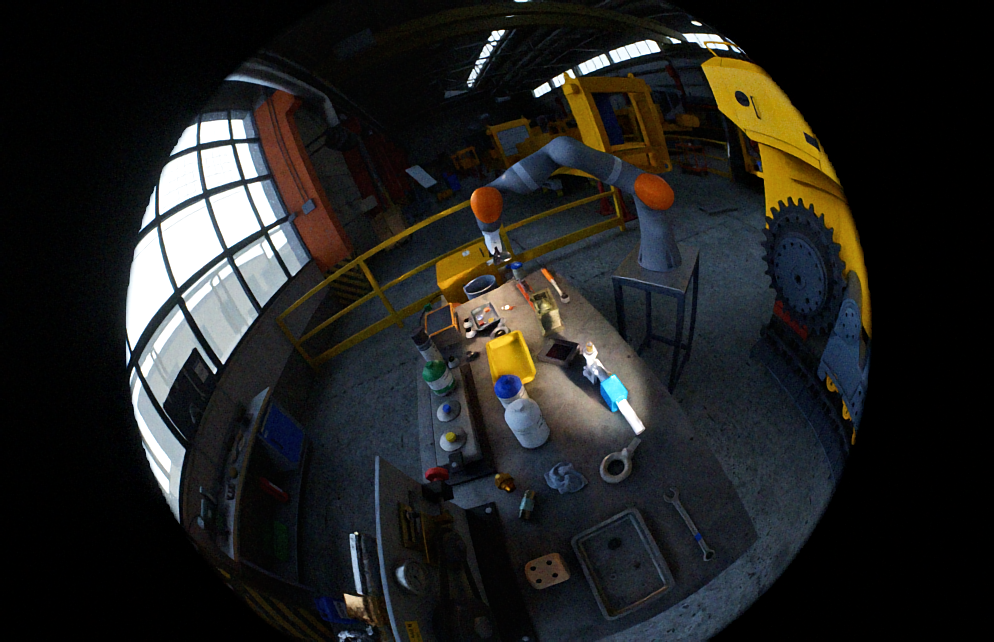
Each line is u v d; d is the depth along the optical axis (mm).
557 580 361
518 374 959
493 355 1075
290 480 1769
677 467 508
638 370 782
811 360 865
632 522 455
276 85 1428
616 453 596
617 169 859
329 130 4111
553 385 873
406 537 335
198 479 712
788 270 783
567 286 1260
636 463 572
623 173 866
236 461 1135
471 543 532
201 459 893
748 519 276
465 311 1412
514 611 352
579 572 406
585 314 1071
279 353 2848
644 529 410
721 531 307
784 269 818
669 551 350
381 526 310
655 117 2524
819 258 480
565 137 809
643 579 321
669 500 450
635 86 2203
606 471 576
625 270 1199
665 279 1046
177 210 784
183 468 556
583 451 663
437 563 345
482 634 209
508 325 1196
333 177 6440
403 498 413
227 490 871
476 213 1048
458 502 661
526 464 695
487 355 1098
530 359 948
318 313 4211
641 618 228
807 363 869
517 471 687
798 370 895
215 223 1706
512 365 1002
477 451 723
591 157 812
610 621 258
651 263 1110
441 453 750
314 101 3112
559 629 283
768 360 1169
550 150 866
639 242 1349
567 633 265
